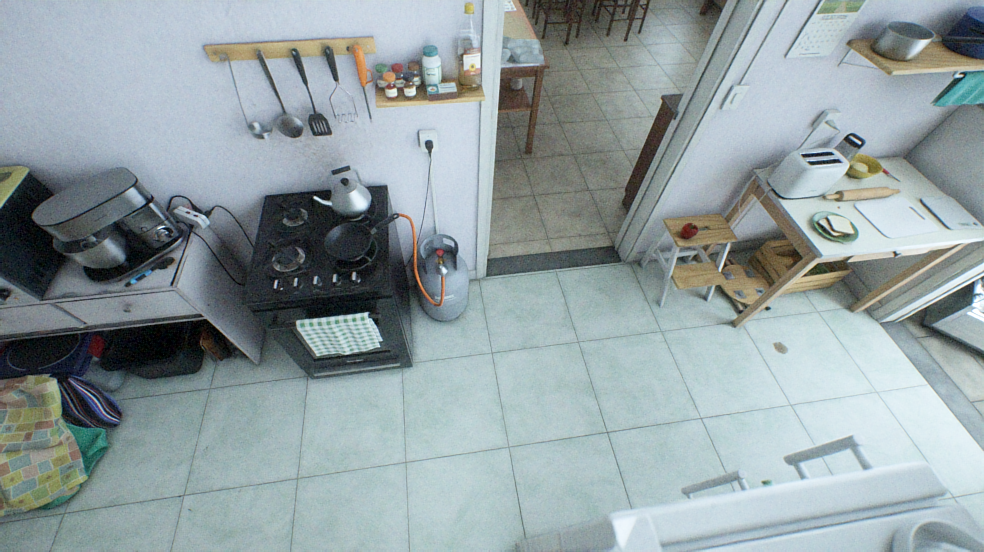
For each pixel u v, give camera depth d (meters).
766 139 2.017
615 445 2.061
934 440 2.098
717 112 1.837
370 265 1.622
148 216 1.609
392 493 1.921
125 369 2.004
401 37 1.389
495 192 3.128
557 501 1.911
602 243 2.844
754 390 2.240
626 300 2.571
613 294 2.596
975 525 0.600
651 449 2.052
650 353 2.360
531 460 2.014
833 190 2.079
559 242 2.843
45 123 1.455
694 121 1.866
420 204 2.044
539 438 2.076
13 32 1.222
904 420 2.155
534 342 2.391
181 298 1.696
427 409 2.154
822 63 1.706
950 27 1.653
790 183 1.965
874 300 2.419
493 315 2.493
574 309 2.527
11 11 1.181
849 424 2.139
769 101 1.828
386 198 1.837
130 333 2.184
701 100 1.805
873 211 1.983
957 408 2.197
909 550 0.551
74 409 1.902
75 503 1.879
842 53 1.680
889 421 2.151
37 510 1.861
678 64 4.311
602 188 3.172
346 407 2.154
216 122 1.542
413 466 1.991
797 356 2.362
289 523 1.845
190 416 2.115
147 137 1.552
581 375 2.276
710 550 0.578
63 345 1.974
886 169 2.182
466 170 1.906
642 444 2.066
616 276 2.679
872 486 0.632
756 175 2.142
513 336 2.412
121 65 1.336
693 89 1.835
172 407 2.141
